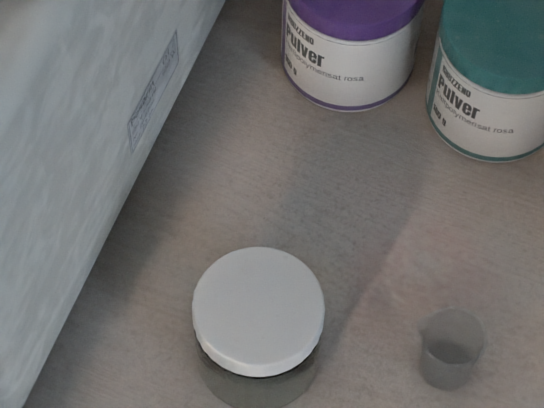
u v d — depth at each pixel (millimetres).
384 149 842
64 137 661
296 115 851
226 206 824
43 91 614
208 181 831
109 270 805
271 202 826
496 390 779
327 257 811
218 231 817
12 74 590
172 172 833
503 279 807
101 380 777
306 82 839
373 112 853
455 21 779
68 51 627
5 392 713
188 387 776
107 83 694
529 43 774
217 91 857
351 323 794
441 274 808
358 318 795
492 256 813
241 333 723
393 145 843
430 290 803
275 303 731
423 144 844
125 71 714
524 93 775
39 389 774
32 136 620
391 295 802
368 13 780
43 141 636
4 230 627
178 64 802
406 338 791
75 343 786
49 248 695
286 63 849
